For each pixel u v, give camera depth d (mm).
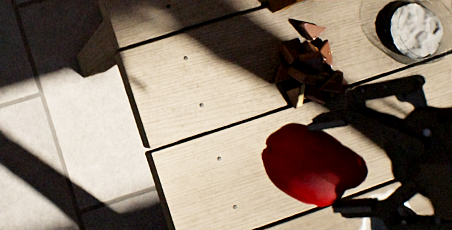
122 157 1472
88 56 1313
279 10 751
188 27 760
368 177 732
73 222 1447
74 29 1515
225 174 730
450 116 403
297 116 742
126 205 1455
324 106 744
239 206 725
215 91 744
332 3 764
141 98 741
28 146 1471
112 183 1462
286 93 746
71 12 1521
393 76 751
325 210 726
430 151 423
